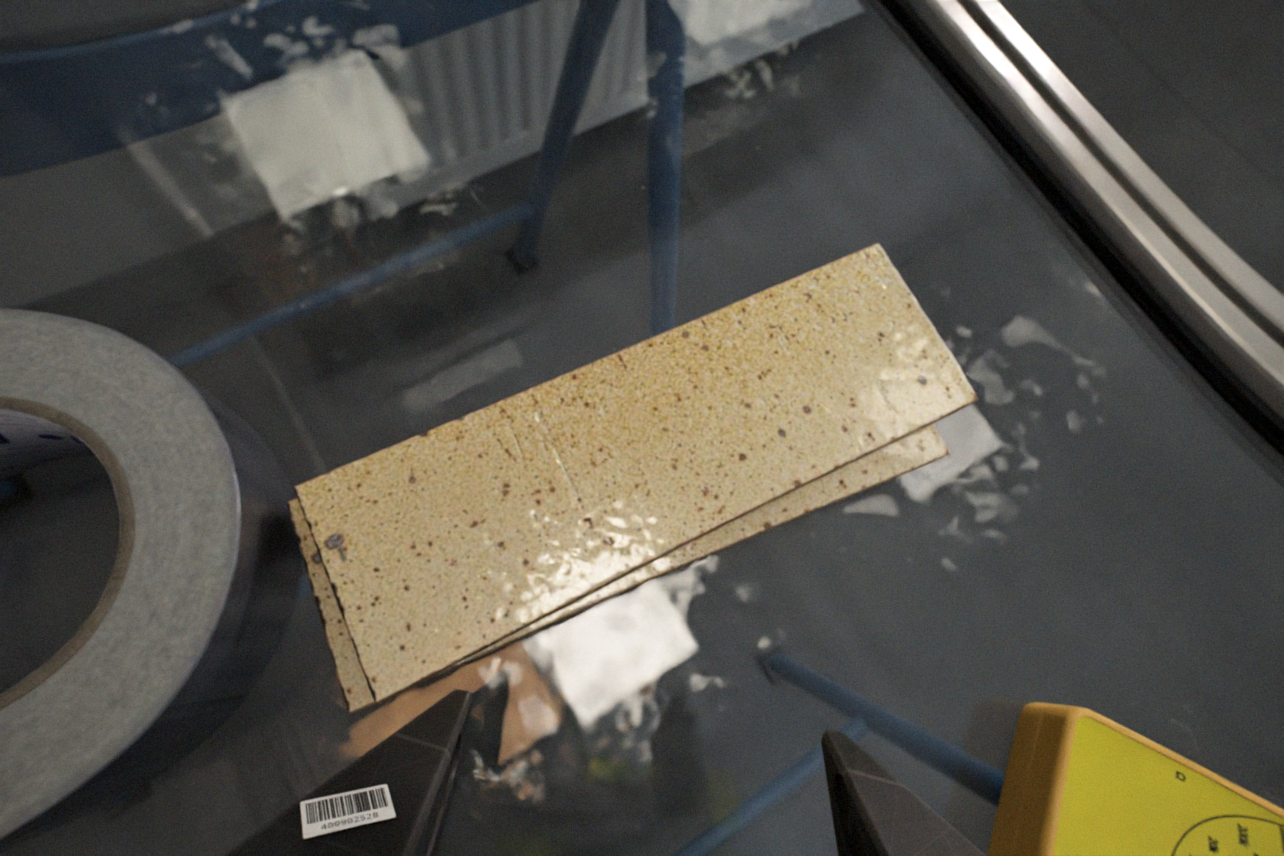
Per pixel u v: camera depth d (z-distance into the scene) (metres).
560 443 0.206
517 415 0.207
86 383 0.187
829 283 0.234
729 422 0.214
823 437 0.216
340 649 0.195
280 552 0.207
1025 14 1.440
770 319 0.227
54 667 0.167
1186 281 0.283
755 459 0.212
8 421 0.194
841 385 0.222
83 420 0.184
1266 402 0.279
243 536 0.182
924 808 0.124
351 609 0.186
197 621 0.173
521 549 0.196
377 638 0.185
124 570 0.174
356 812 0.106
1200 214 1.325
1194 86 1.418
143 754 0.174
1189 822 0.207
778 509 0.221
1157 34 1.452
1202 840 0.206
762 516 0.220
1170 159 1.359
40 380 0.186
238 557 0.179
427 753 0.122
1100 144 0.301
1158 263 0.286
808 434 0.216
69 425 0.184
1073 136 0.301
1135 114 1.386
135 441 0.184
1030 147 0.308
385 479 0.197
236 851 0.097
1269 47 1.454
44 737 0.163
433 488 0.198
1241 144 1.382
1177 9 1.474
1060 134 0.300
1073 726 0.211
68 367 0.188
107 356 0.190
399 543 0.192
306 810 0.105
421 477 0.199
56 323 0.191
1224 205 1.335
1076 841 0.202
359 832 0.103
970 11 0.325
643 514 0.202
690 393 0.216
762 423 0.216
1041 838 0.202
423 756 0.121
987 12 0.318
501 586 0.192
